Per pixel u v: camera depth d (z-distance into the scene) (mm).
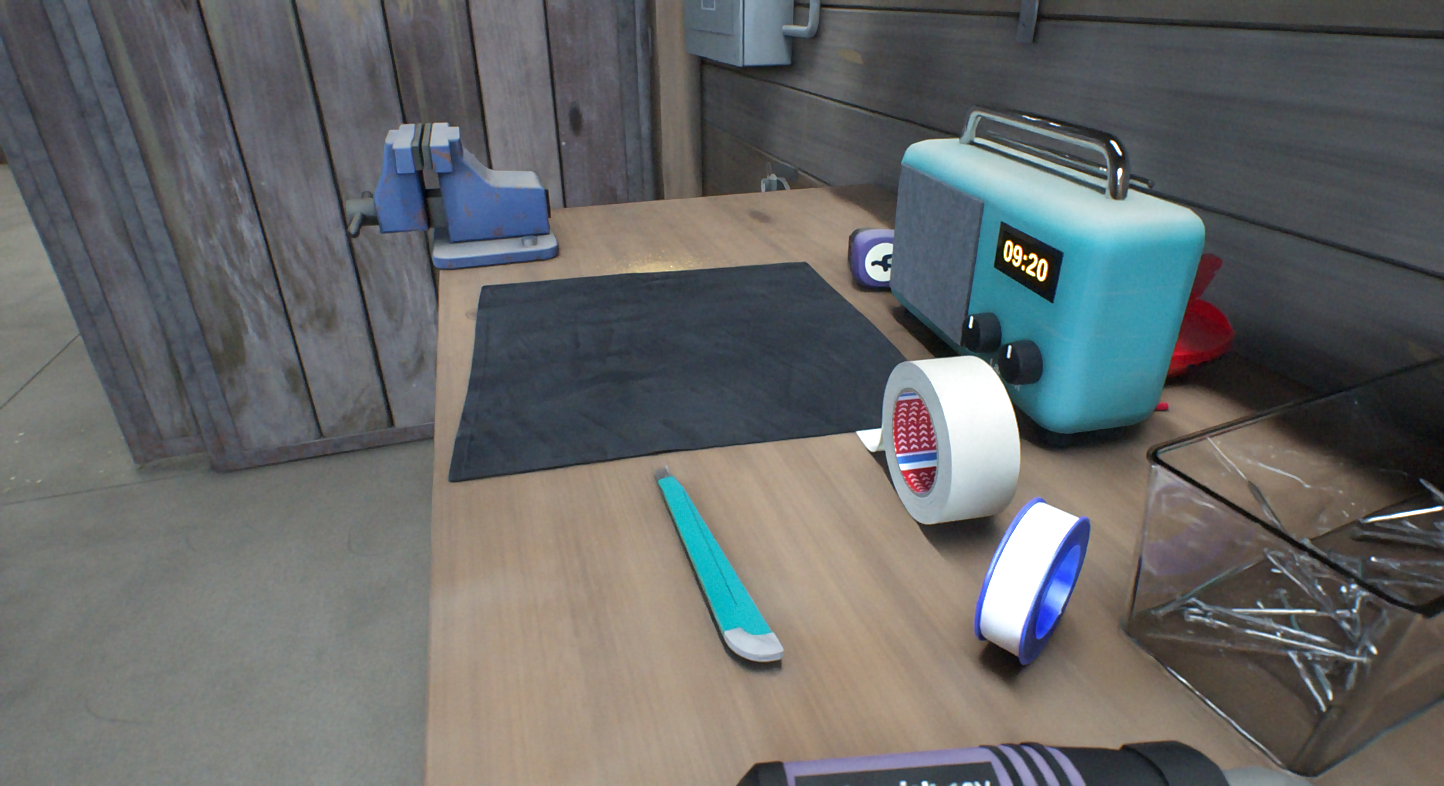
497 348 603
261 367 1869
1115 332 433
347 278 1851
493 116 1807
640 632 340
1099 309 424
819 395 538
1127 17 672
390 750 1239
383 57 1679
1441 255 476
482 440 479
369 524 1760
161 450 1924
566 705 305
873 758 234
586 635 338
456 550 389
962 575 375
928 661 327
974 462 364
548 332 631
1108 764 229
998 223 487
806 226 927
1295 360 572
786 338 622
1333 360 546
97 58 1510
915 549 392
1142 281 421
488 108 1796
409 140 751
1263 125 570
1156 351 447
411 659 1408
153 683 1354
